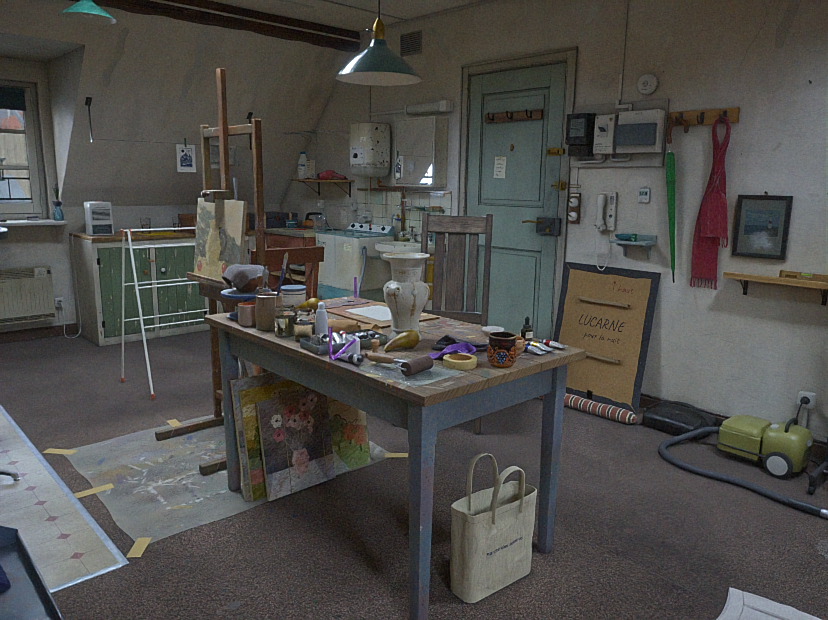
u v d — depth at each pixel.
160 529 2.408
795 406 3.205
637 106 3.603
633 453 3.164
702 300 3.483
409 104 4.973
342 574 2.154
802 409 3.183
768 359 3.271
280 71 5.223
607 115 3.673
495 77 4.332
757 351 3.306
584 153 3.811
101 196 5.301
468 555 1.987
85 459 2.991
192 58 4.728
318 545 2.322
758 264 3.252
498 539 2.039
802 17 2.982
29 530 2.387
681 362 3.612
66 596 2.017
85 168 5.008
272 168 6.062
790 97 3.058
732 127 3.265
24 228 5.027
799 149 3.056
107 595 2.026
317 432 2.787
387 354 2.063
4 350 4.831
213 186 5.857
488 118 4.340
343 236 5.042
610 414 3.581
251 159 5.832
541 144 4.131
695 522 2.524
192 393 3.937
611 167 3.784
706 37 3.305
